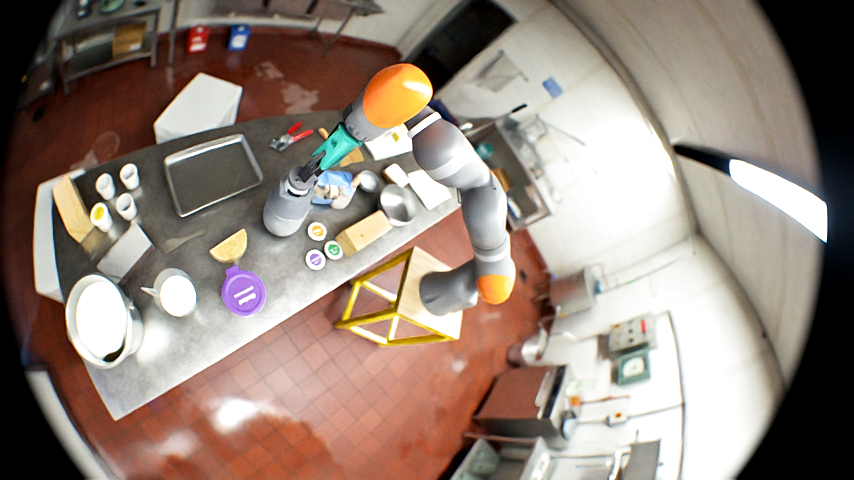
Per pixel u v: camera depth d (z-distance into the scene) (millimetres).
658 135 2202
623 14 1170
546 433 1372
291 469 921
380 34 3627
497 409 1735
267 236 784
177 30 1350
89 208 341
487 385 2191
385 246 1089
